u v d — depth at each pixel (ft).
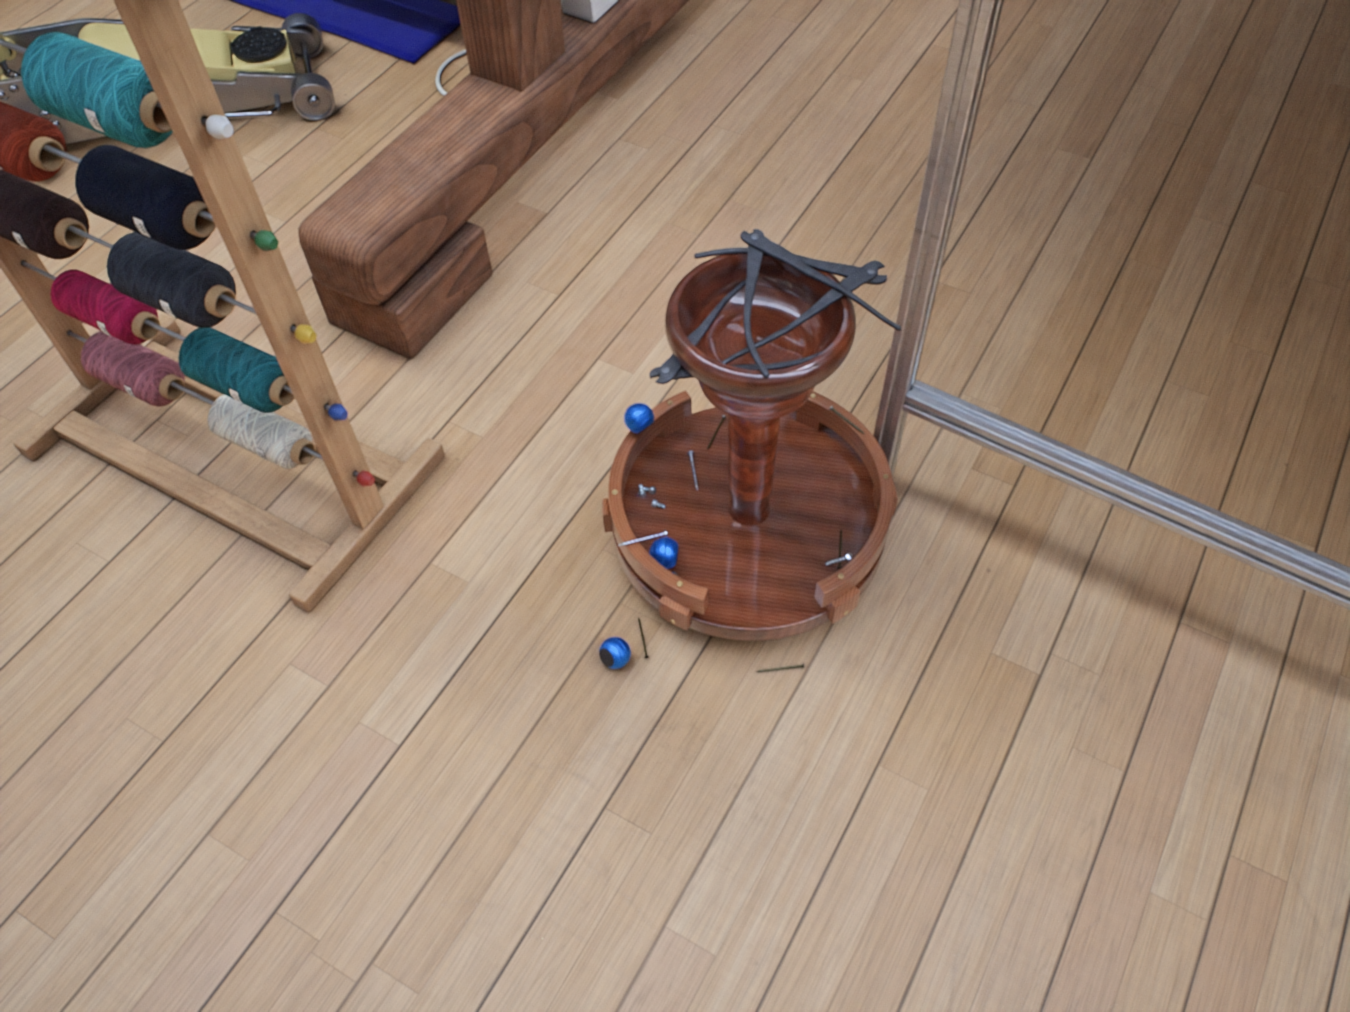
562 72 5.838
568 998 3.821
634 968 3.873
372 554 4.904
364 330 5.594
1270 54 6.935
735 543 4.609
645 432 4.768
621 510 4.505
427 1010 3.809
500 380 5.487
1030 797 4.198
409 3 7.445
